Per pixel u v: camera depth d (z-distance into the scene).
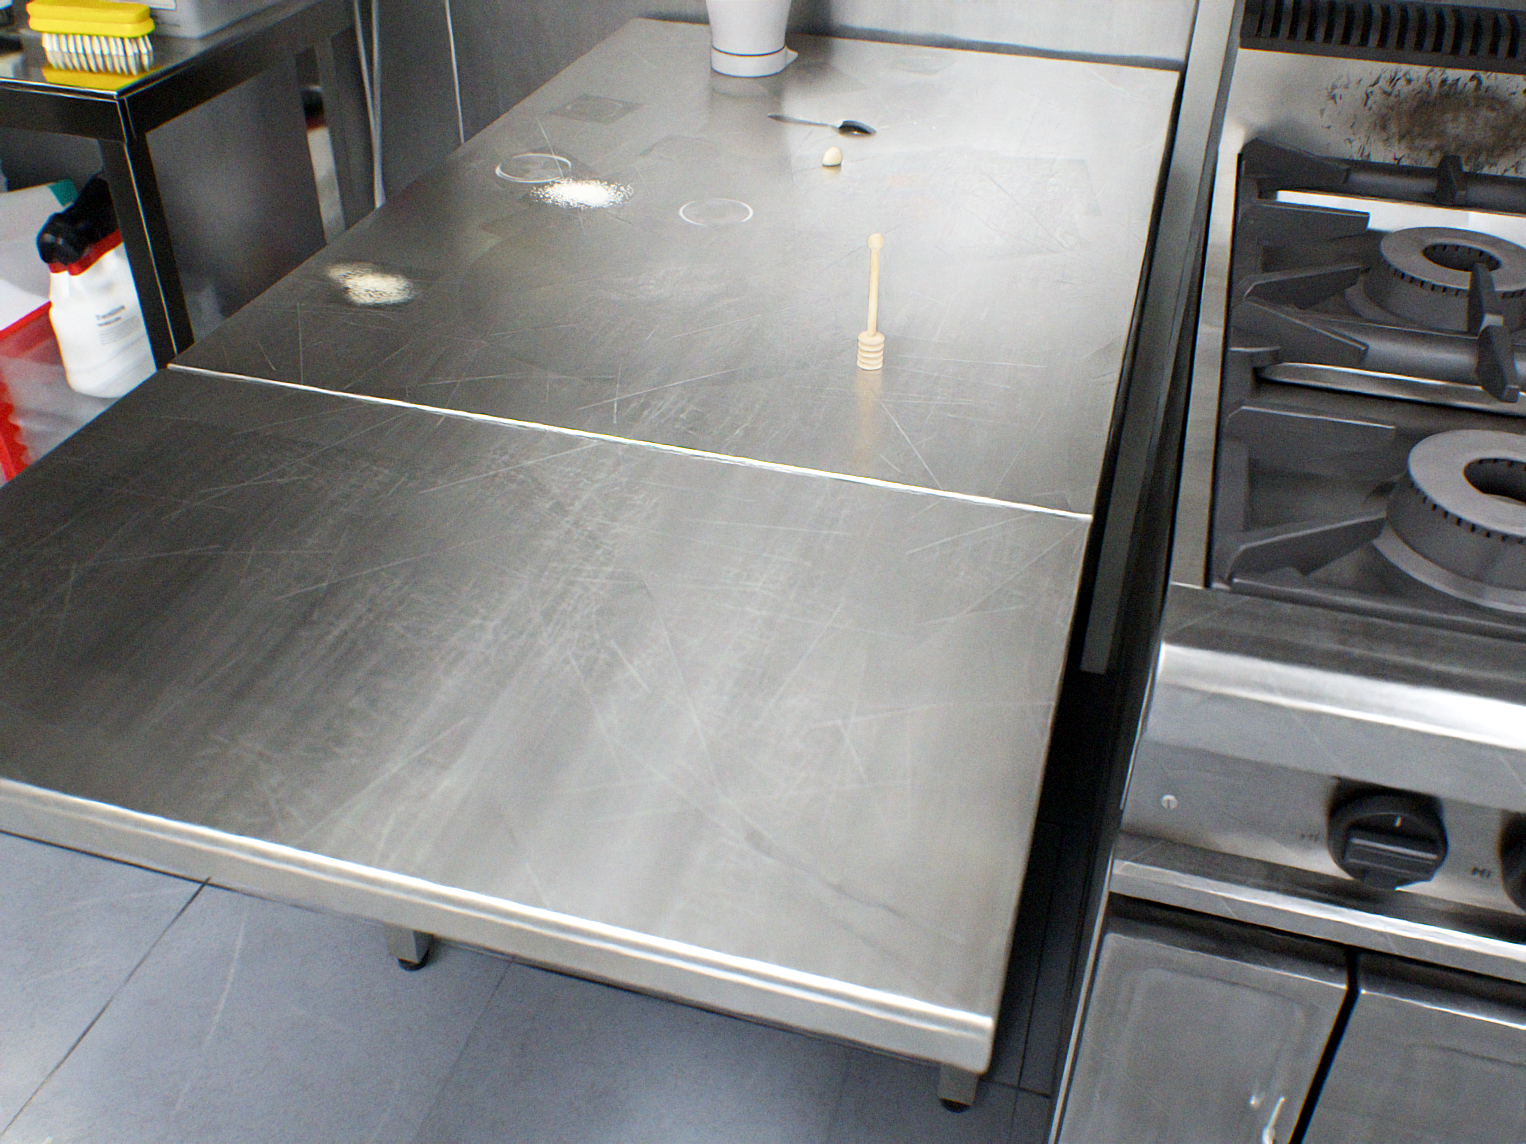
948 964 0.678
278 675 0.839
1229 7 1.588
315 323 1.205
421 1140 1.509
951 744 0.801
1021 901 1.785
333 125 2.114
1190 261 1.774
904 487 1.017
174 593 0.901
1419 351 1.143
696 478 1.019
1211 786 0.940
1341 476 1.087
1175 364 1.660
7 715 0.808
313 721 0.808
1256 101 1.471
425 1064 1.584
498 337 1.189
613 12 1.989
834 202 1.438
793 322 1.220
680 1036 1.618
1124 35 1.822
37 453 2.118
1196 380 1.098
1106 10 1.811
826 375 1.145
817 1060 1.596
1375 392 1.179
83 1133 1.510
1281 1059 1.028
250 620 0.881
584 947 0.703
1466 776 0.815
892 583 0.921
